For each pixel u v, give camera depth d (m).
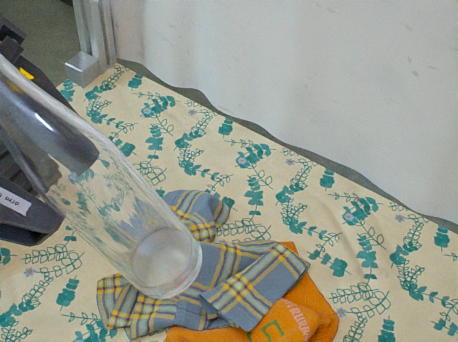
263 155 0.979
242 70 0.951
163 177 0.944
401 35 0.761
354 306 0.824
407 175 0.892
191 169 0.956
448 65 0.740
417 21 0.733
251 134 1.005
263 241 0.858
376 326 0.807
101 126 1.003
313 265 0.860
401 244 0.887
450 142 0.810
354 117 0.895
